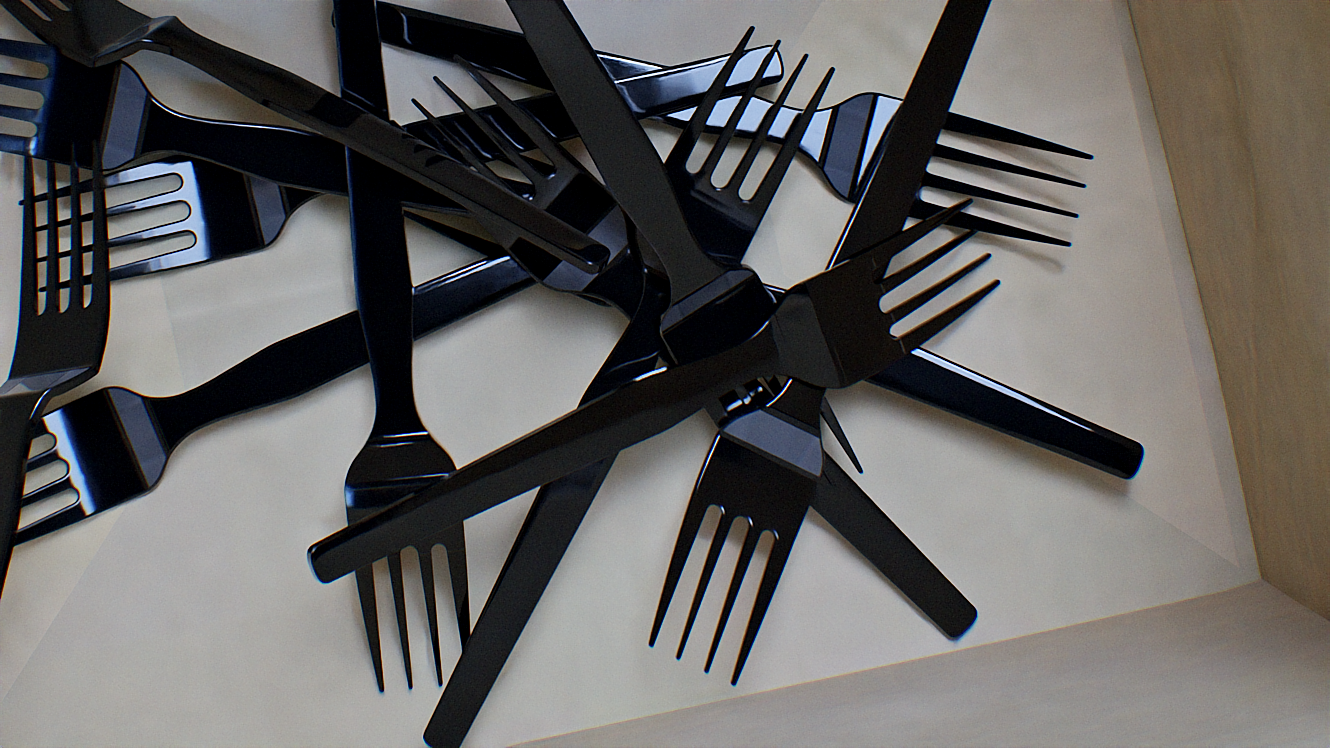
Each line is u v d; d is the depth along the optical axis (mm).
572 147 846
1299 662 712
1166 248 843
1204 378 842
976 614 837
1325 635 735
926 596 835
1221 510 841
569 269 827
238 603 843
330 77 847
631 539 842
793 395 818
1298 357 727
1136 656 767
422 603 842
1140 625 812
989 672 788
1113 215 843
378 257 824
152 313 845
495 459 791
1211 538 841
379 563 843
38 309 827
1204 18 761
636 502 843
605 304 840
